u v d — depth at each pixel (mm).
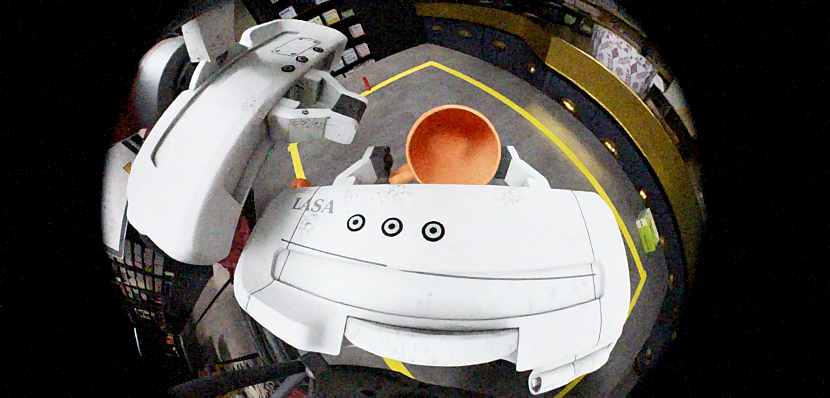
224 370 927
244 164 63
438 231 59
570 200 55
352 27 962
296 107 67
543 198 59
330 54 98
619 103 167
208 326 1296
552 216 53
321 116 74
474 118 92
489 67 502
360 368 78
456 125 132
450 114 113
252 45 50
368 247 60
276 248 66
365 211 70
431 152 146
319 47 77
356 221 67
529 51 468
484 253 52
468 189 69
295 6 578
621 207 226
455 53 584
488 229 57
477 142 119
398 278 54
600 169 279
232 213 53
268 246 67
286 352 256
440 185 73
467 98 448
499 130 386
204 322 1345
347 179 96
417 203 68
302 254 65
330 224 69
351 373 69
